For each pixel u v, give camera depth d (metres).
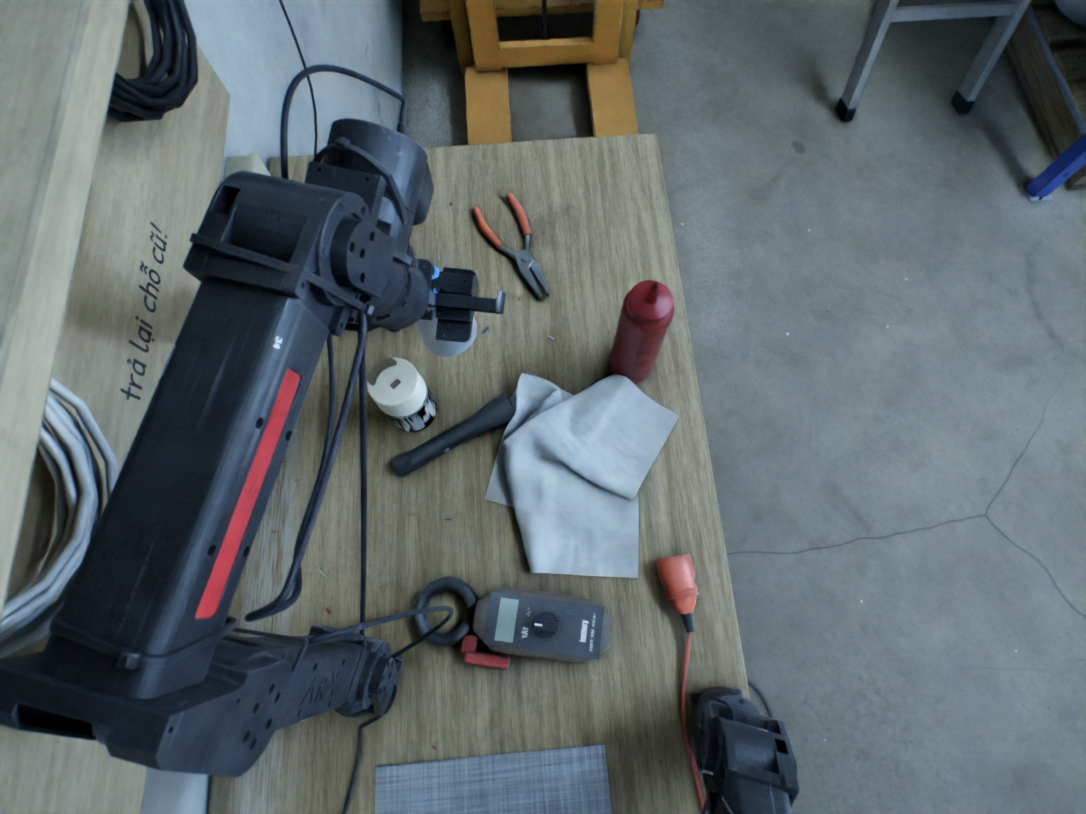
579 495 0.719
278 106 0.950
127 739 0.237
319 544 0.708
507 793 0.624
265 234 0.296
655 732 0.645
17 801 0.395
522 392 0.747
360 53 1.470
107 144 0.528
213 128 0.711
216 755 0.281
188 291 0.634
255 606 0.685
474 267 0.830
